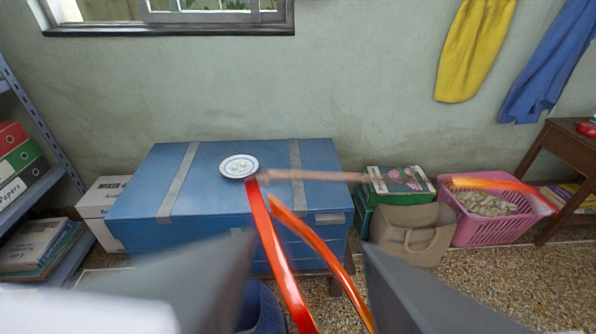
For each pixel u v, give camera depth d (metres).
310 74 1.115
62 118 1.151
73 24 0.997
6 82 0.917
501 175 1.499
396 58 1.102
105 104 1.128
